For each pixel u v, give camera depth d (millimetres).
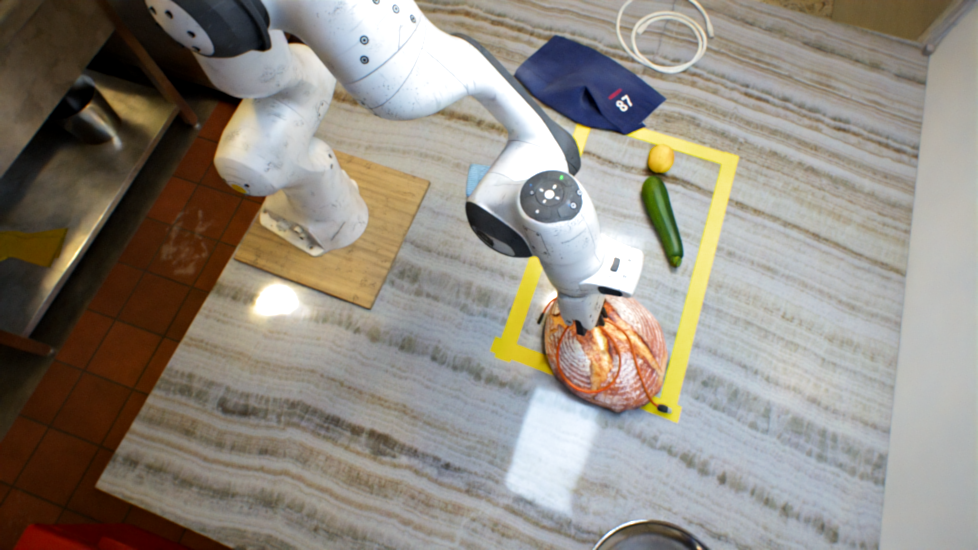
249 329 1087
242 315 1098
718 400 1030
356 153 1236
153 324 2025
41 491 1817
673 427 1013
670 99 1285
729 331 1079
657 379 985
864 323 1083
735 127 1254
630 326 969
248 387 1045
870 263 1129
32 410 1914
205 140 2320
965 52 1185
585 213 622
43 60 1614
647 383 973
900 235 1152
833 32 1355
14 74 1549
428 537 948
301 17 502
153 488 980
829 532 947
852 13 2278
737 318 1088
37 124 1654
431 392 1039
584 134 1250
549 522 955
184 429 1017
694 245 1147
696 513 959
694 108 1275
